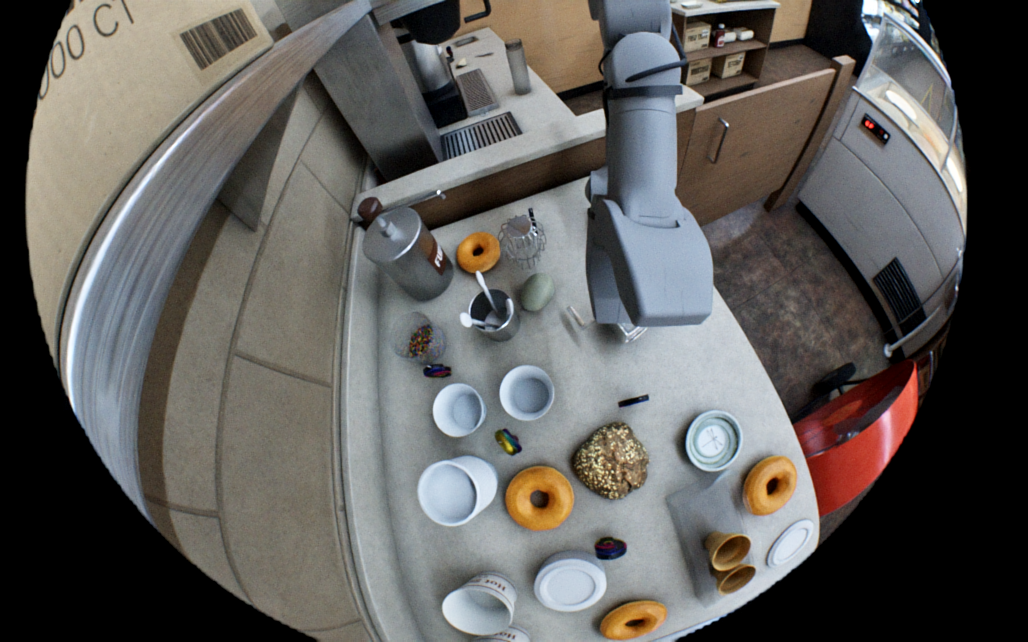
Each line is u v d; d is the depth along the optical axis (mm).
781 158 1013
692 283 179
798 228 1241
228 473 163
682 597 130
